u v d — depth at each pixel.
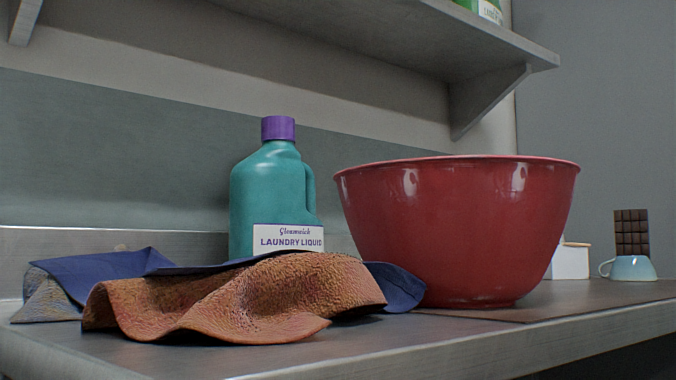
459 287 0.577
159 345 0.380
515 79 1.363
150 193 0.916
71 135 0.839
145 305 0.430
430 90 1.448
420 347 0.378
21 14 0.762
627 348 1.448
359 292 0.483
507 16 1.746
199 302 0.406
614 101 1.512
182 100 0.968
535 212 0.564
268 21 1.100
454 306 0.600
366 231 0.616
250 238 0.860
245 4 1.025
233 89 1.040
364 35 1.173
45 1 0.829
